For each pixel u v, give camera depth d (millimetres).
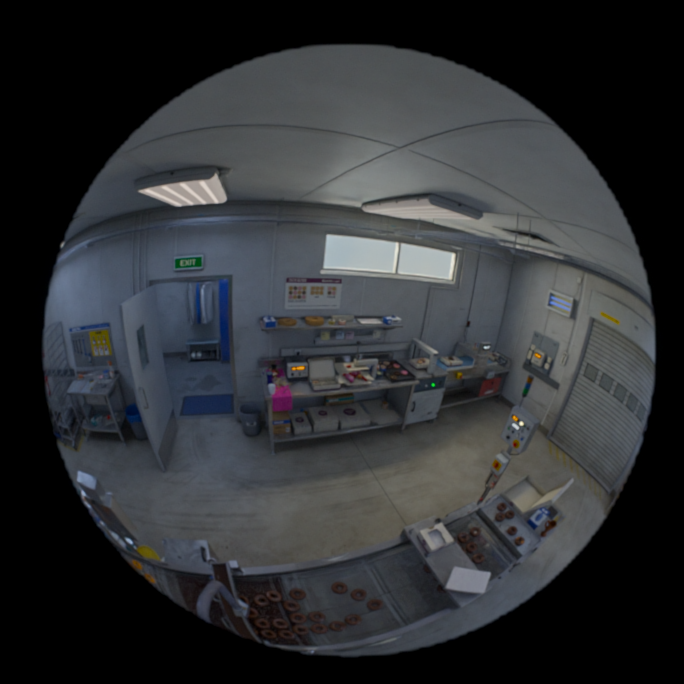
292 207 2979
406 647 913
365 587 1201
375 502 2775
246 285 3159
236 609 701
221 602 748
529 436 1979
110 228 2101
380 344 4145
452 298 4349
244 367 3548
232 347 3381
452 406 4826
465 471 3269
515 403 4750
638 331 1910
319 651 877
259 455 3260
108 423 2641
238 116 580
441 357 4398
